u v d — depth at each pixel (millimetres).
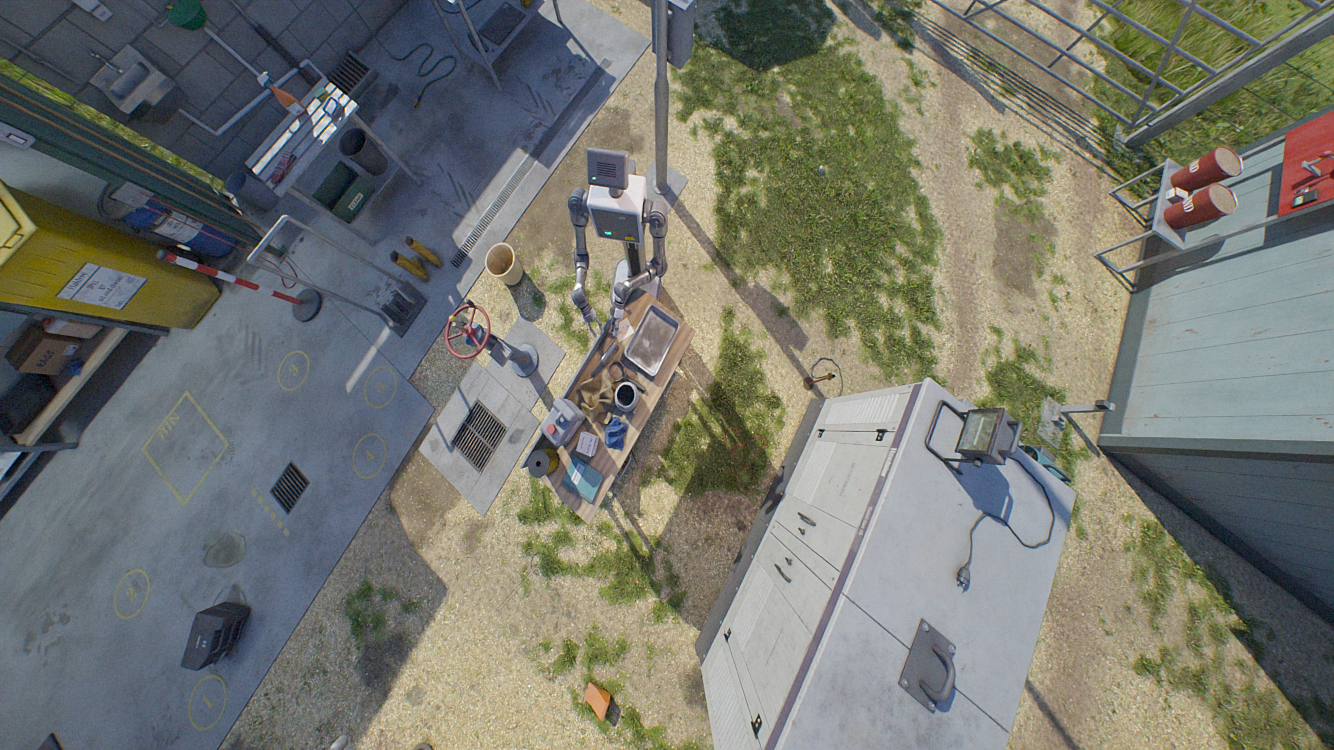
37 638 2234
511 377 2665
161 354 2683
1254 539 2226
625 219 1484
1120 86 2966
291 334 2726
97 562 2345
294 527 2416
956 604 1221
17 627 2247
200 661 2085
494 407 2617
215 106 2677
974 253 2923
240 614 2233
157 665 2213
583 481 1685
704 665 1980
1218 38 3502
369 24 3331
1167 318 2520
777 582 1728
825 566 1437
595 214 1486
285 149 2201
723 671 1756
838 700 1158
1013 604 1220
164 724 2141
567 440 1662
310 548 2388
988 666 1177
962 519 1283
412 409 2606
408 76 3289
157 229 2442
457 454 2542
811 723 1143
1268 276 2092
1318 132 2051
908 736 1133
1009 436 1121
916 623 1208
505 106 3205
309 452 2530
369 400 2617
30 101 1752
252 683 2202
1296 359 1829
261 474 2492
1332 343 1735
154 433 2545
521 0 3139
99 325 2466
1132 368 2588
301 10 2855
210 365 2666
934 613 1215
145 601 2296
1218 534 2402
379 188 2754
